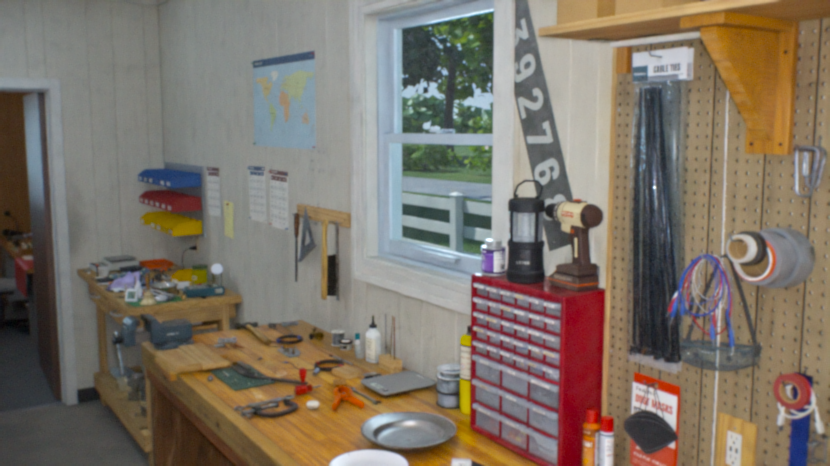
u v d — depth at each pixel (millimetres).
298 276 3638
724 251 1708
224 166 4364
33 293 6055
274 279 3878
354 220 3117
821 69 1503
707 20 1430
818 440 1558
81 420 4881
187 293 4180
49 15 4863
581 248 1994
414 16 2869
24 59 4812
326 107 3288
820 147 1497
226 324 4277
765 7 1360
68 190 5026
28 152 5703
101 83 5070
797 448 1586
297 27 3469
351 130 3084
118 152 5171
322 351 3112
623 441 1990
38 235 5478
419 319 2798
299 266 3624
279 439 2226
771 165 1602
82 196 5076
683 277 1694
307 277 3557
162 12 5146
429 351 2758
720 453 1741
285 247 3740
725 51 1461
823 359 1538
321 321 3466
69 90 4970
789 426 1608
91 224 5124
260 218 3972
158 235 5370
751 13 1429
